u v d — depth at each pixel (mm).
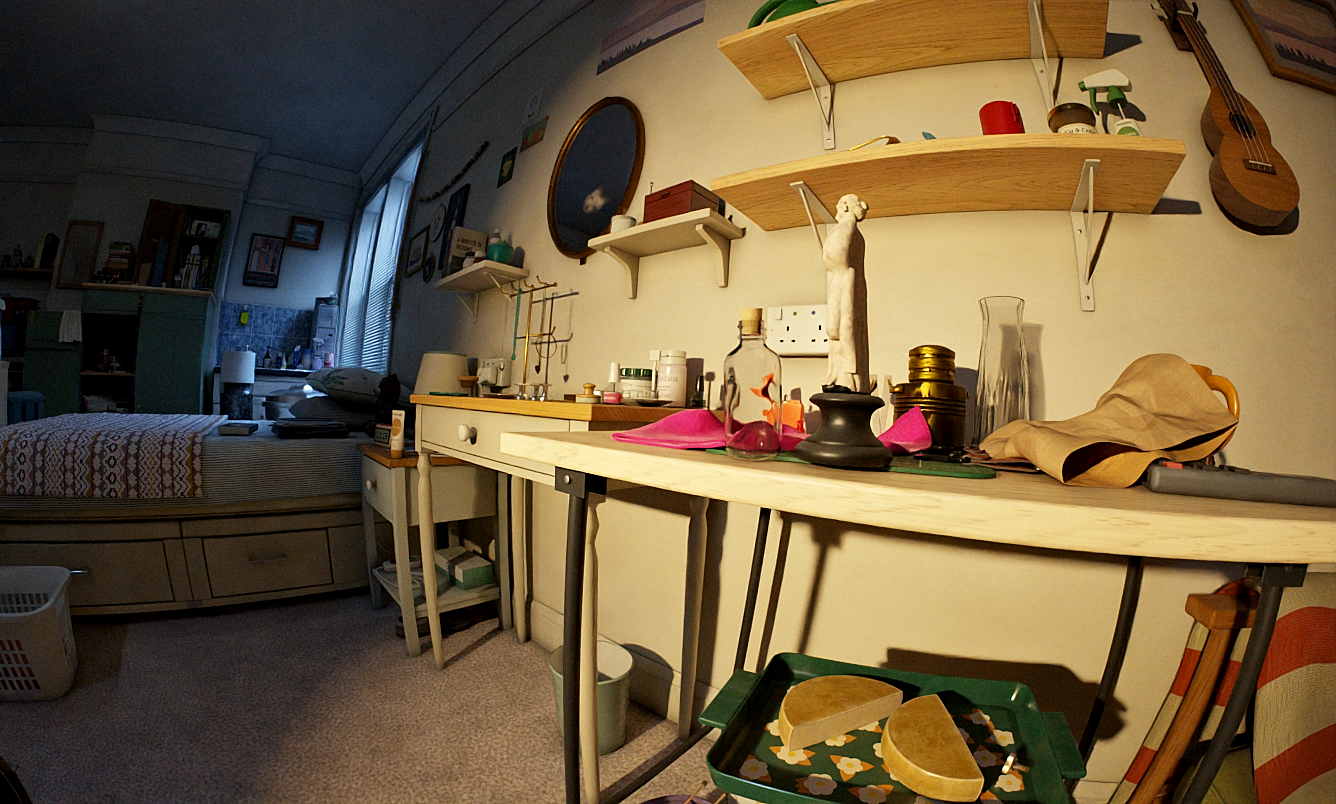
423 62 1869
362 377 1599
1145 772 294
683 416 457
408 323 1975
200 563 813
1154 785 239
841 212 292
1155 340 442
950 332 649
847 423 280
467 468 1209
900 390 553
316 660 872
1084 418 258
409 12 1432
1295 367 264
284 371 2461
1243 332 335
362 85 1922
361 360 2654
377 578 1210
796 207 718
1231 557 103
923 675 408
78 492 438
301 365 2623
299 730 602
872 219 720
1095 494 187
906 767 271
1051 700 507
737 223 884
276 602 1080
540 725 873
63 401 900
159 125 1279
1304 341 246
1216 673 226
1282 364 283
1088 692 469
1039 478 255
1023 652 551
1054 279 541
